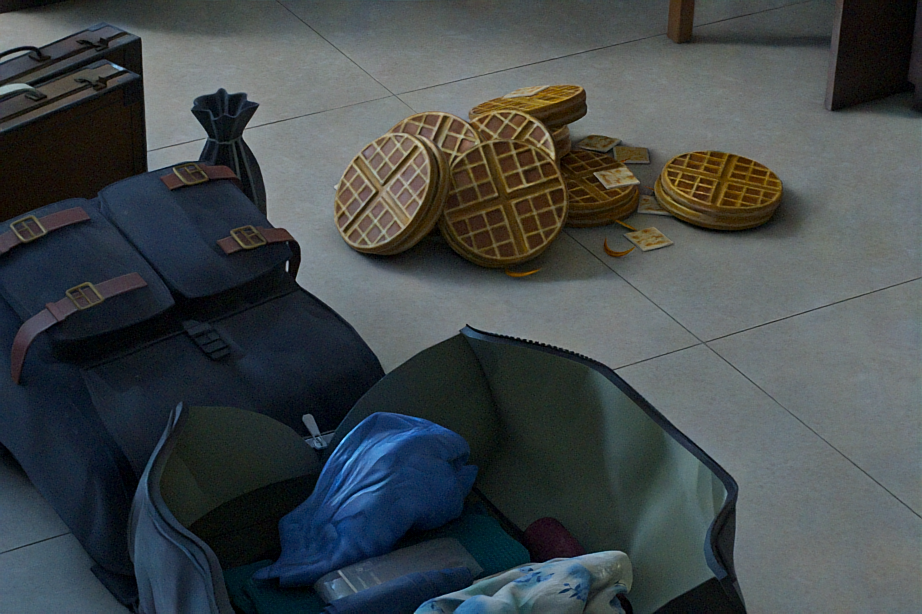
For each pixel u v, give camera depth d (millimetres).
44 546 2706
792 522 2781
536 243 3250
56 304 2557
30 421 2592
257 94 3730
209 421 2357
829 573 2698
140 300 2593
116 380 2534
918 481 2859
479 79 3797
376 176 3304
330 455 2454
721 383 3037
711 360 3084
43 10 3988
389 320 3151
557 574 2163
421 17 4000
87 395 2540
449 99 3732
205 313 2650
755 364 3079
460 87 3770
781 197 3410
